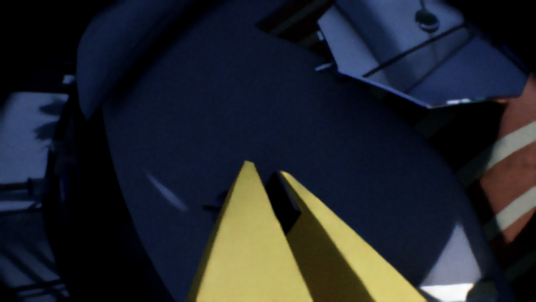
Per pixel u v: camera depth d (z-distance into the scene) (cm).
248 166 7.7
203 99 28.3
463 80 9.5
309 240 5.1
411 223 18.0
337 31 12.7
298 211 5.9
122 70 33.1
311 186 22.2
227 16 25.5
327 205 21.6
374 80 12.2
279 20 21.4
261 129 24.3
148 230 37.7
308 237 5.2
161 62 33.7
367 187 19.7
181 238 32.8
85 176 60.2
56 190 78.6
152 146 34.9
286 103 22.6
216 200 23.1
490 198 14.2
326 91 20.4
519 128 12.1
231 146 26.5
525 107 11.4
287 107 22.6
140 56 32.5
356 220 20.4
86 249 146.4
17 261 97.9
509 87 8.0
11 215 109.0
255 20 23.3
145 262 145.4
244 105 25.2
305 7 19.5
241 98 25.3
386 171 18.7
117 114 42.6
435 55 9.9
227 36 25.7
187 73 29.9
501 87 8.3
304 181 22.5
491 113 13.3
